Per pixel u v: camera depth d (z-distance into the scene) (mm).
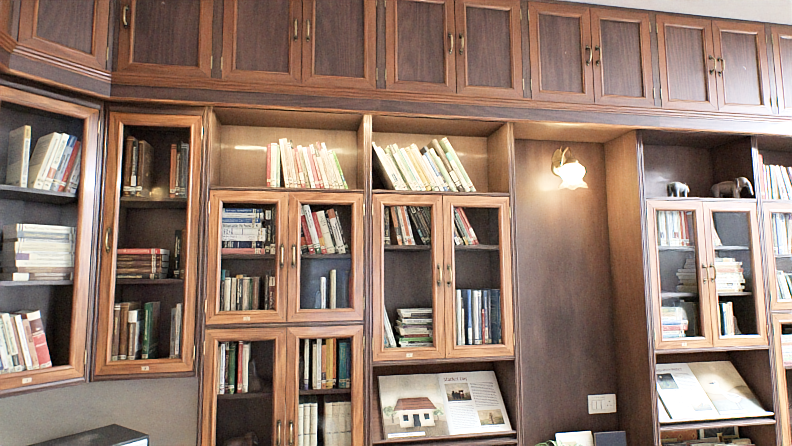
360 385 2054
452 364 2391
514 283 2226
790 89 2500
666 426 2308
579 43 2296
